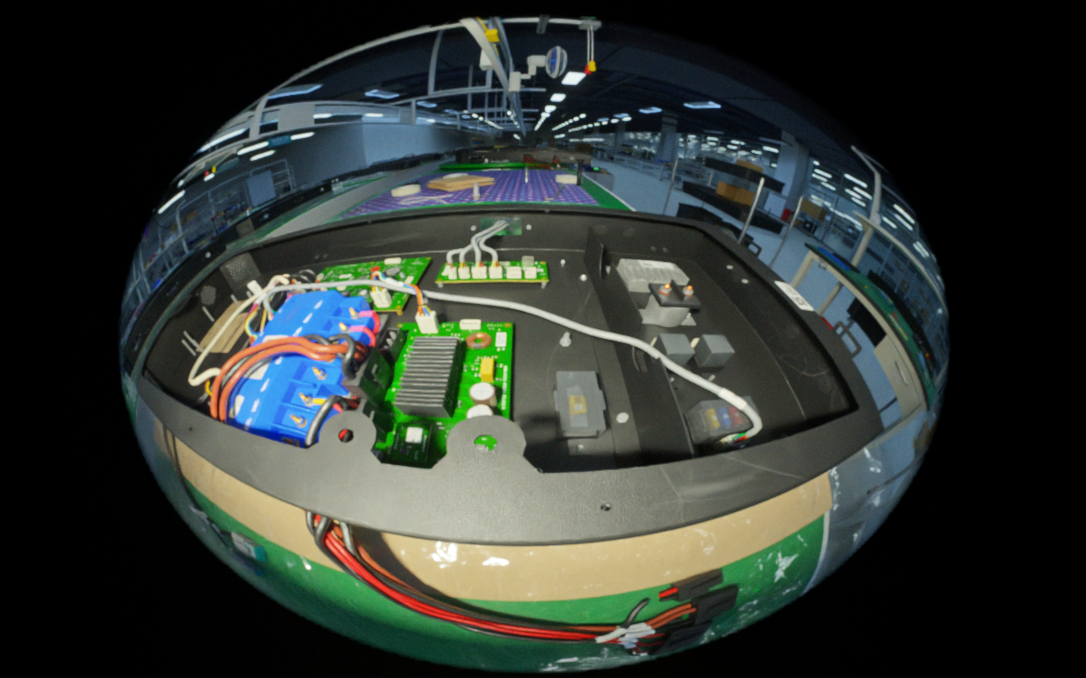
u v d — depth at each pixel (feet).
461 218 1.275
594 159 41.656
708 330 1.016
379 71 4.308
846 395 0.504
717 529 0.457
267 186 11.467
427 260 1.291
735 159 4.454
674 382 0.812
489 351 0.853
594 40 2.640
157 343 0.499
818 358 0.658
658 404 0.586
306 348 0.537
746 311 1.081
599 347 0.922
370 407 0.562
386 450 0.593
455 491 0.306
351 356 0.550
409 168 6.362
